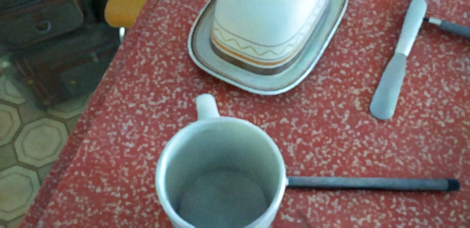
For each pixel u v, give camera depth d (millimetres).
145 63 437
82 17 1032
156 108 414
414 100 417
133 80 428
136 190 377
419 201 372
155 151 394
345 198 373
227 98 419
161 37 452
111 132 403
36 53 1075
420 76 429
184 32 455
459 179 381
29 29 1002
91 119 442
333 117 409
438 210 368
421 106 414
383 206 370
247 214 360
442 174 383
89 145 397
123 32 893
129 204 372
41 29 1016
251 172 363
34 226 392
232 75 415
